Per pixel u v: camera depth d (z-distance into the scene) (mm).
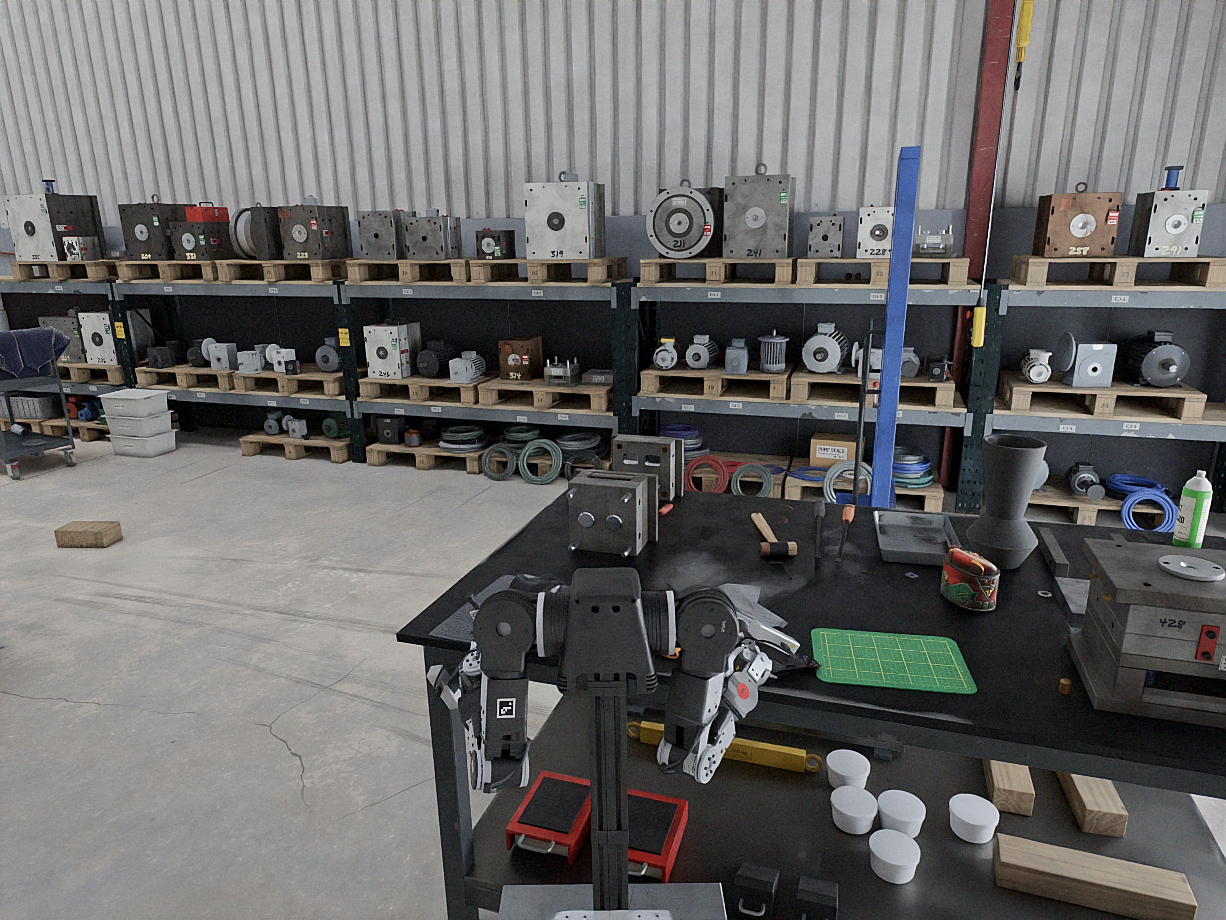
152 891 2220
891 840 1973
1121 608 1430
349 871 2279
